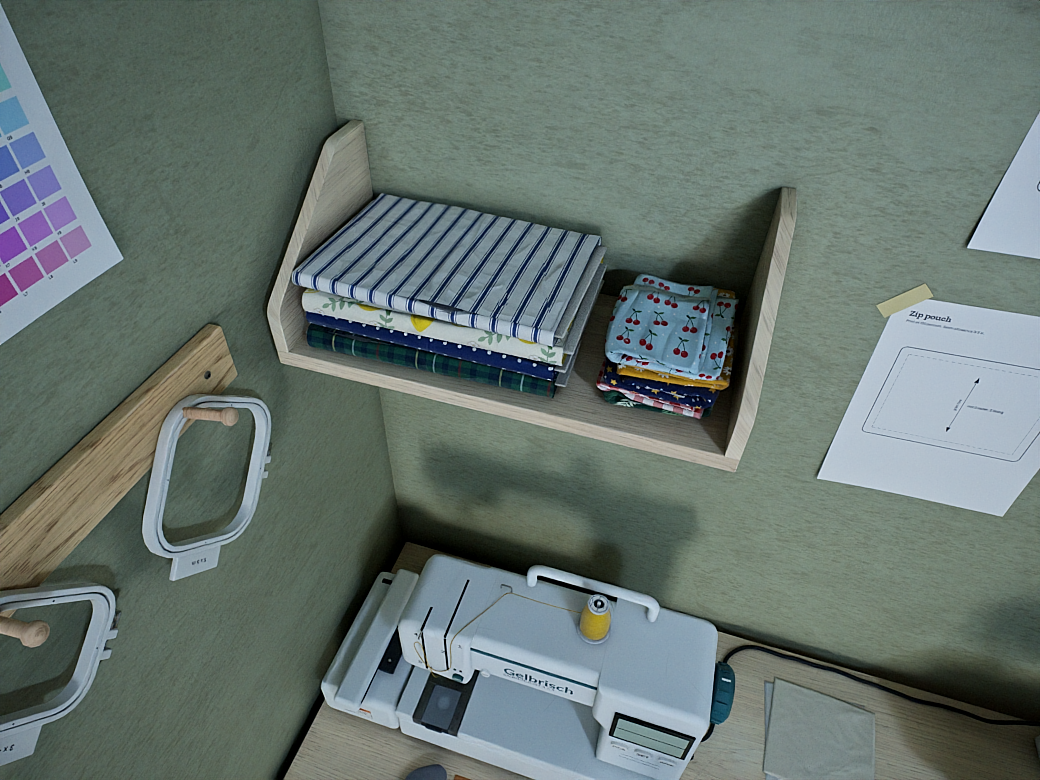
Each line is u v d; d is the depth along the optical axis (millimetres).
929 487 827
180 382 573
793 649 1139
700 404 607
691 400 608
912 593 962
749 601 1089
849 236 658
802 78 582
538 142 690
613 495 1018
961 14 521
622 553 1107
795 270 697
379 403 1034
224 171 590
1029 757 1001
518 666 811
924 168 599
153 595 626
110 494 525
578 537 1114
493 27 630
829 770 979
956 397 737
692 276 737
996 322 669
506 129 691
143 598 613
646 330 628
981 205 605
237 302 648
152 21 484
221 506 697
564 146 685
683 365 594
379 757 976
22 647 497
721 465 612
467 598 844
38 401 464
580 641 807
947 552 890
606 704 779
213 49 546
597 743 906
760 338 582
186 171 547
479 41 642
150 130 503
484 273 655
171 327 570
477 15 628
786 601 1060
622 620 828
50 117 426
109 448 513
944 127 574
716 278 730
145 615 621
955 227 623
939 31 532
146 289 534
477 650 813
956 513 843
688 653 800
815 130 605
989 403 730
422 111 706
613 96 638
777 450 863
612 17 595
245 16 572
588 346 713
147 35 482
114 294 505
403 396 1014
